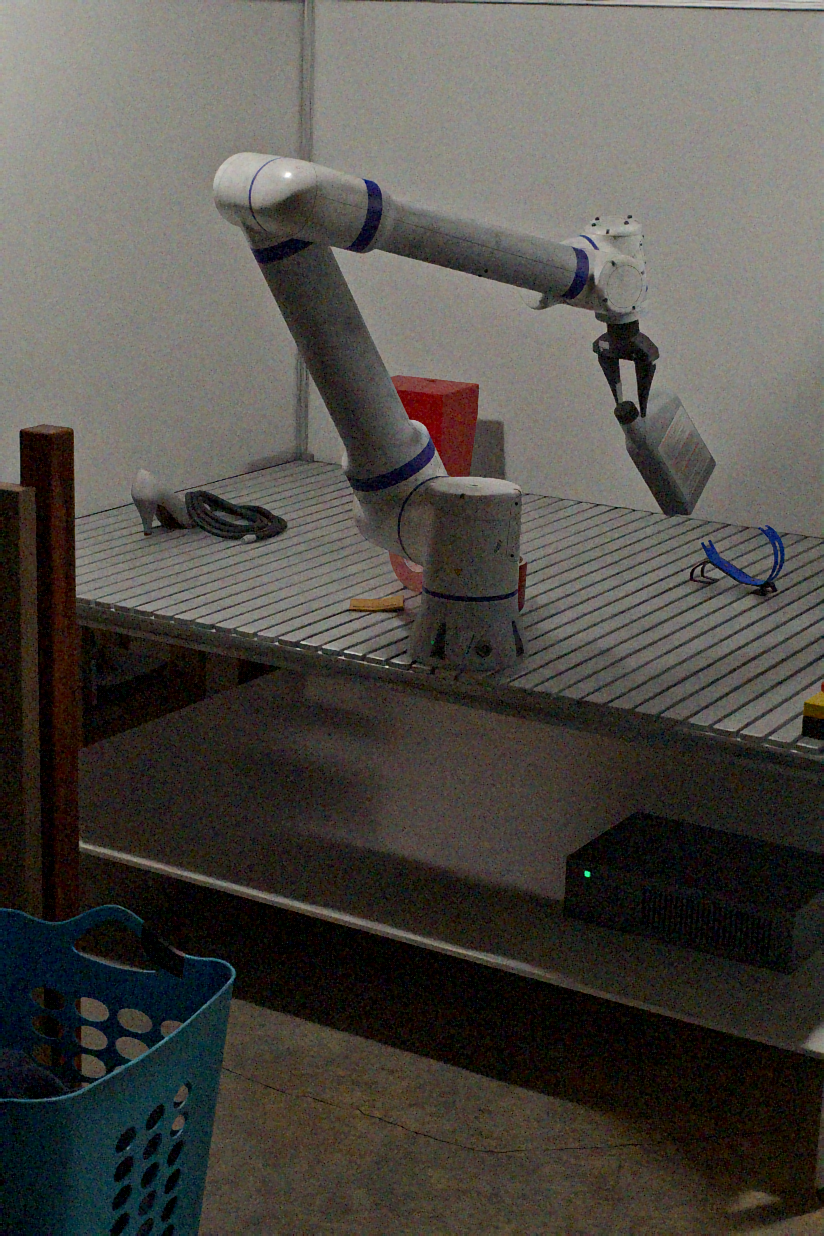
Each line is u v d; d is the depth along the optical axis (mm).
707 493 4571
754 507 4521
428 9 4677
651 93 4446
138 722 5279
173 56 4457
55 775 3083
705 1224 3232
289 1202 3257
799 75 4273
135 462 4571
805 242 4339
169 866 3935
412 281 4843
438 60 4690
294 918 4293
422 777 4444
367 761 4530
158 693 5372
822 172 4290
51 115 4169
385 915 3747
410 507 3530
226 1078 3634
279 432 5016
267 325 4904
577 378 4676
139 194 4436
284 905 3790
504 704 3427
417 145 4763
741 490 4528
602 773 4501
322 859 3991
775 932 3552
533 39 4560
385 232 3290
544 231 4643
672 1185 3339
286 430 5039
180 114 4509
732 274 4436
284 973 4043
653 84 4439
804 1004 3451
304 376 5031
